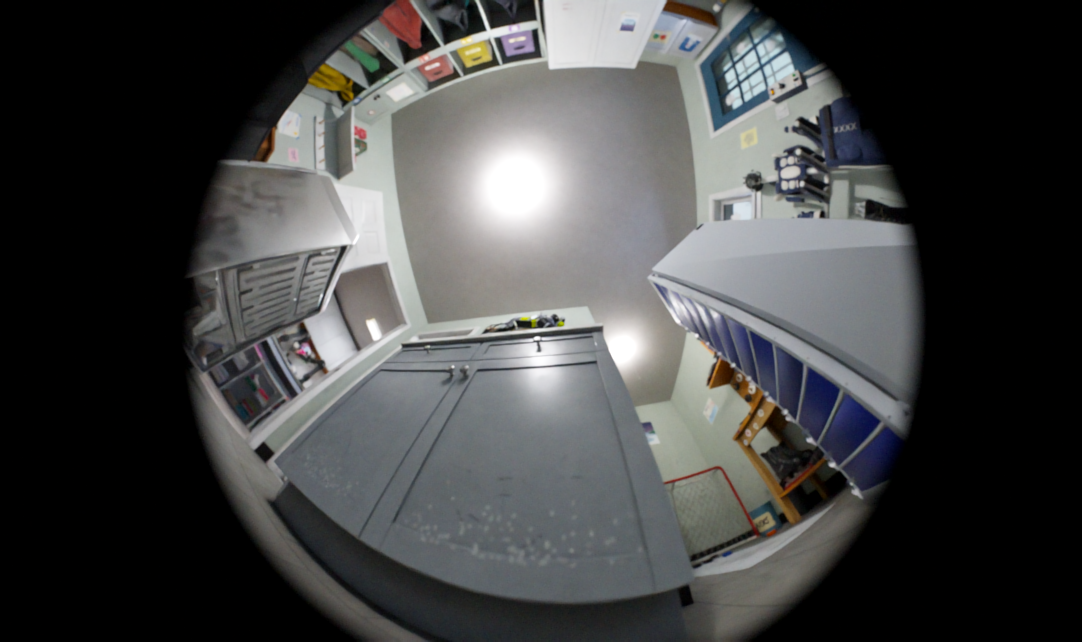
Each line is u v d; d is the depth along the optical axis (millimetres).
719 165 1261
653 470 254
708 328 657
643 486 233
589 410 418
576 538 181
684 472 1828
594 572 132
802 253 273
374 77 648
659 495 212
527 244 2124
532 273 2259
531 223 2027
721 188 1354
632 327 2498
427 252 2160
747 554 339
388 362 718
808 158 336
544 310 2442
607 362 576
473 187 1855
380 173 1491
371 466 268
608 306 2393
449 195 1882
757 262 404
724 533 987
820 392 180
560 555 160
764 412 829
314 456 241
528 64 1195
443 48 620
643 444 306
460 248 2146
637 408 3062
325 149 746
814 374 188
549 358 640
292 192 347
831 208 419
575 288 2317
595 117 1495
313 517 146
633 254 2122
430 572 119
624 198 1871
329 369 2127
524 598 106
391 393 517
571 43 742
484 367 628
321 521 149
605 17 466
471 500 239
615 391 455
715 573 297
